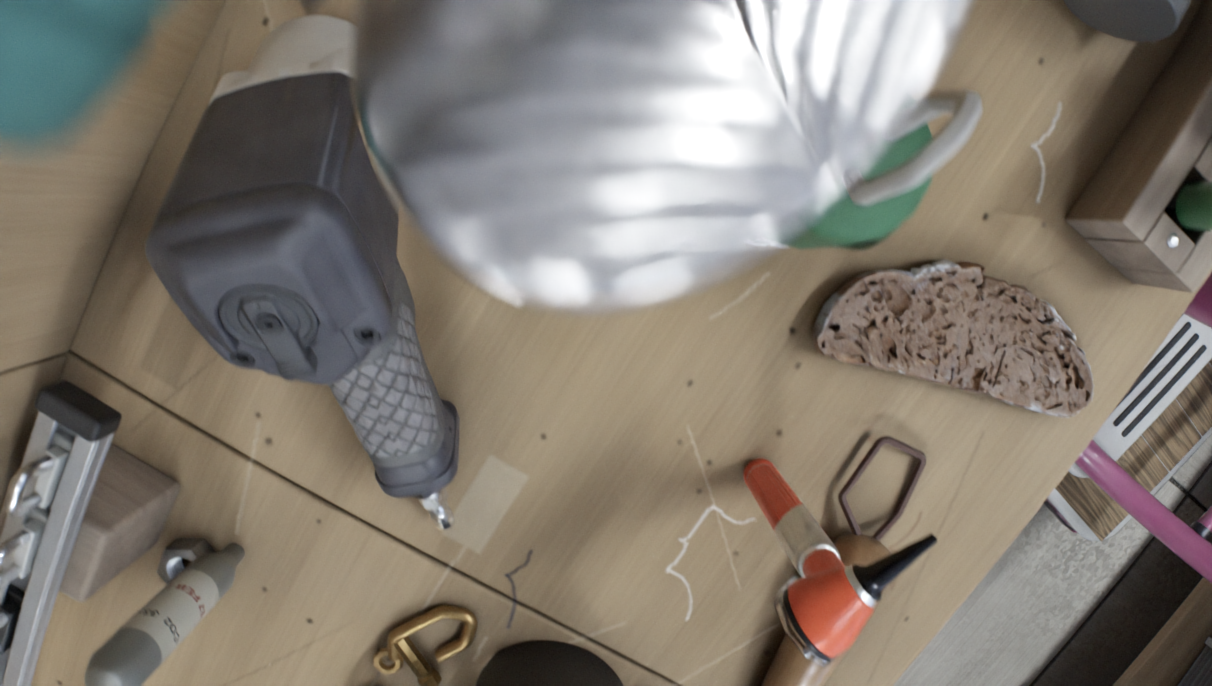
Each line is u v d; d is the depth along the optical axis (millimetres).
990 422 409
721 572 425
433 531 404
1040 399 392
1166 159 320
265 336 208
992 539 433
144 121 310
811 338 386
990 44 346
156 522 371
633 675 442
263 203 187
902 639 449
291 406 376
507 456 393
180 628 313
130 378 364
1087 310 393
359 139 226
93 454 288
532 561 414
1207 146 320
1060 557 1447
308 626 416
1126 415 1058
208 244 185
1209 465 1419
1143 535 1450
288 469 386
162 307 355
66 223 296
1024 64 350
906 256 376
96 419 279
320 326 223
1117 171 350
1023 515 429
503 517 404
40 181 263
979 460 416
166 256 185
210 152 206
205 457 381
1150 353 404
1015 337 381
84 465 286
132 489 351
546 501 403
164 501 366
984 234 376
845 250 373
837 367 392
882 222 204
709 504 411
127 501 341
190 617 323
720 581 427
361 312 221
